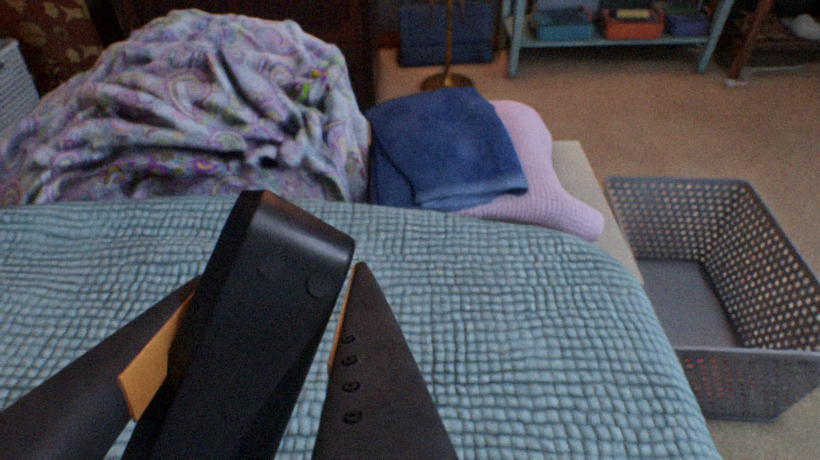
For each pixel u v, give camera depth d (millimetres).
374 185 892
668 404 511
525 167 881
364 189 933
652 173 1878
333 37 2006
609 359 551
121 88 837
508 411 510
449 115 956
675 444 481
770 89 2321
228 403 161
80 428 121
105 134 843
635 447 481
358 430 107
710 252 1483
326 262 172
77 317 614
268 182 890
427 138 905
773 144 1994
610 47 2710
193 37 865
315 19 1960
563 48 2718
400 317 601
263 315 166
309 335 169
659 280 1487
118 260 681
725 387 1073
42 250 706
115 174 864
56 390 132
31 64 2331
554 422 500
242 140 852
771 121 2119
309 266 170
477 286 632
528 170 878
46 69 2342
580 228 856
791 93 2288
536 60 2618
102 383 134
